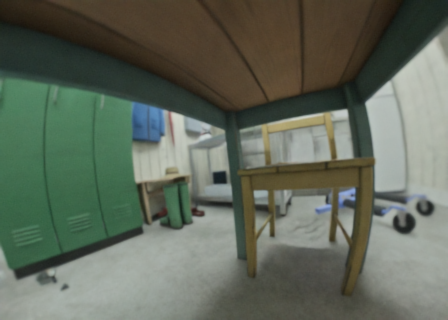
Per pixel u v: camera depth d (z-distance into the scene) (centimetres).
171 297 38.5
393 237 37.0
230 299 36.7
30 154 37.4
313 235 65.6
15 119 29.4
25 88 30.8
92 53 14.1
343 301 23.8
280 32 16.8
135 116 126.0
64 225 50.2
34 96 35.6
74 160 58.1
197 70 27.6
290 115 44.3
